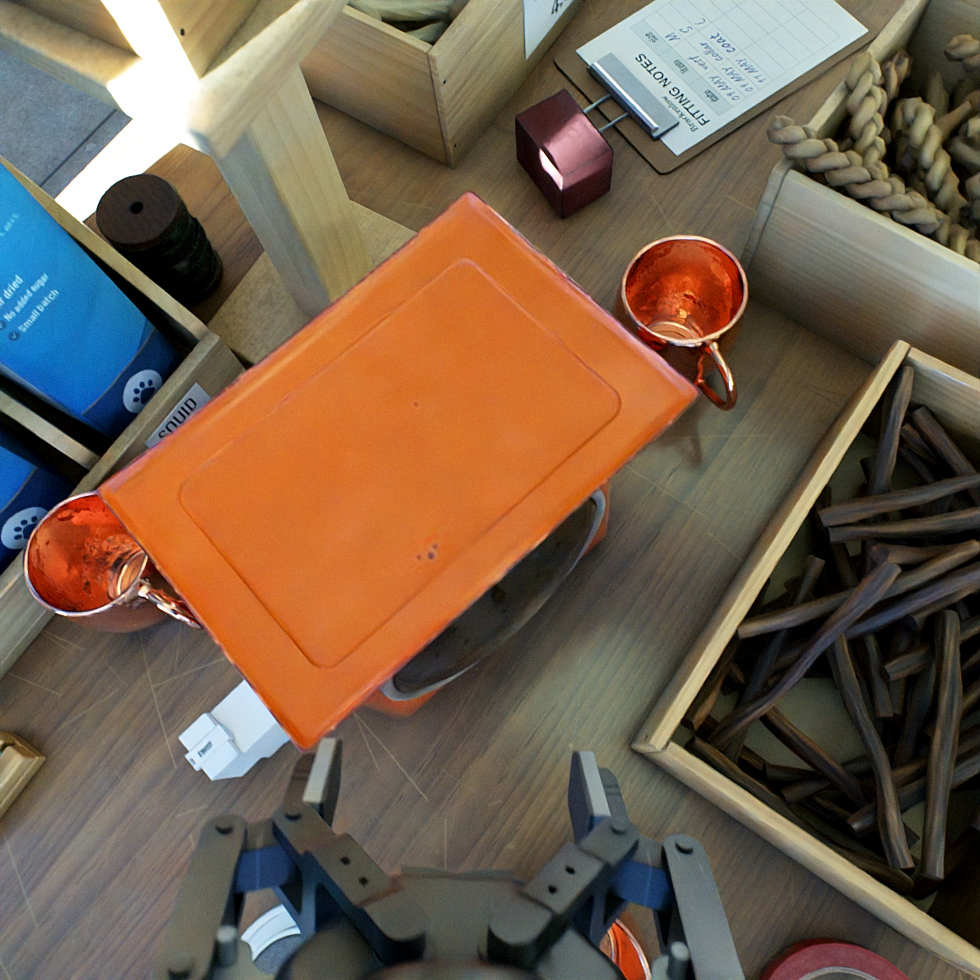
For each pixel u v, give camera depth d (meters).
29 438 0.658
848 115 0.597
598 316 0.370
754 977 0.512
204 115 0.353
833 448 0.494
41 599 0.526
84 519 0.585
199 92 0.357
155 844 0.567
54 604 0.557
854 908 0.519
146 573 0.531
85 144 1.682
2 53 1.776
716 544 0.598
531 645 0.587
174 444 0.369
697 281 0.619
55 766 0.589
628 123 0.717
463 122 0.689
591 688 0.574
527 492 0.352
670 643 0.579
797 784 0.491
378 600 0.343
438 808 0.558
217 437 0.370
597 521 0.518
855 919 0.517
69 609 0.573
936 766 0.445
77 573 0.598
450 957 0.193
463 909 0.208
